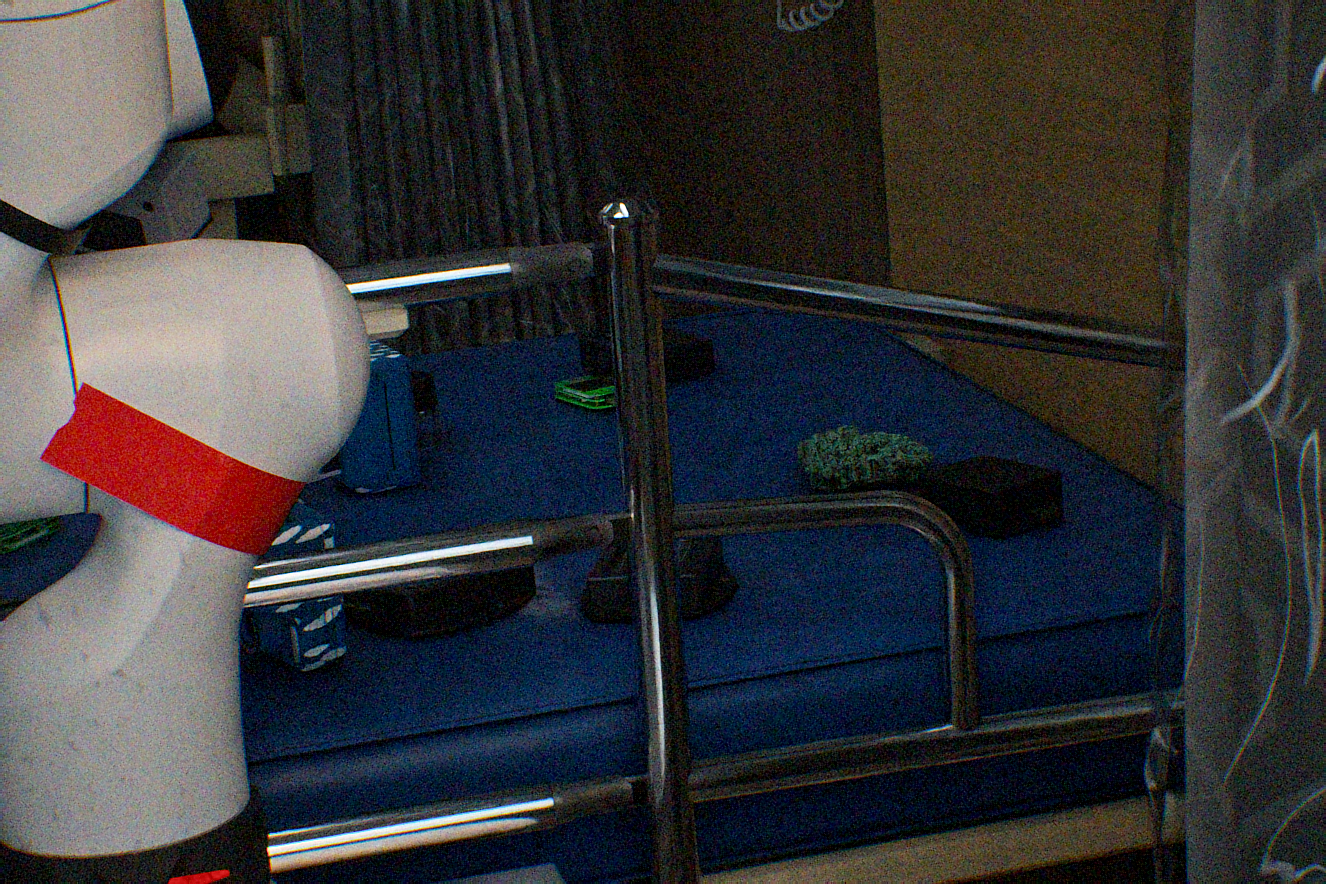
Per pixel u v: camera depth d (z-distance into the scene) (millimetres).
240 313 1437
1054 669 1915
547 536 1760
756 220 3694
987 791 1922
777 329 2676
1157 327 1829
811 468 2168
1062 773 1931
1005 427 2304
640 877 1884
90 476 1424
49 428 1416
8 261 1372
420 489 2290
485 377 2577
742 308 1765
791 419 2385
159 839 1467
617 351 1753
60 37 1331
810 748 1828
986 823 1941
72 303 1427
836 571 2024
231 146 3689
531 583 2020
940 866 1934
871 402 2407
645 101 4090
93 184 1368
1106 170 2348
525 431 2414
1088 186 2385
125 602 1447
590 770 1857
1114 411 2398
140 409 1424
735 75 3689
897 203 2802
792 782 1825
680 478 2268
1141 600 1941
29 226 1365
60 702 1447
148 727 1455
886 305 1779
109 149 1365
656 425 1759
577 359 2618
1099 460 2231
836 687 1886
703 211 3905
